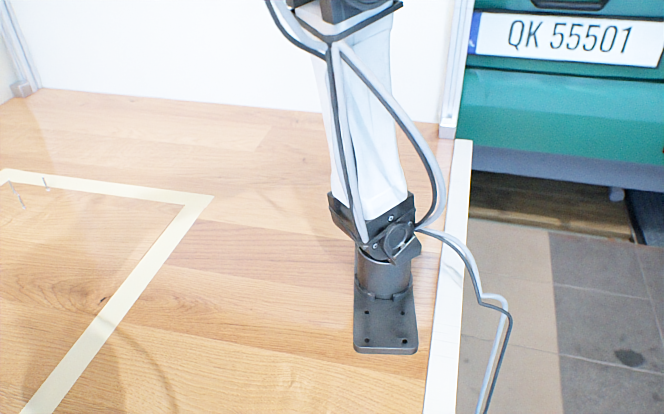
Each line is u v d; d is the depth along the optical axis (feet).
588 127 5.154
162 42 3.309
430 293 2.019
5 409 1.658
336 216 1.747
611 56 4.611
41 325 1.939
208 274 2.138
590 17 4.479
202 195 2.602
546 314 5.362
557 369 4.821
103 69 3.546
